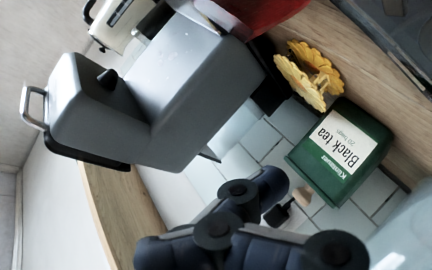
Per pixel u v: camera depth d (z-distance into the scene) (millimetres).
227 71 281
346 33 146
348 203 343
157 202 580
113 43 588
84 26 1162
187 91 269
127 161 280
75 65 245
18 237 1069
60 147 214
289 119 452
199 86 271
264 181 85
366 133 215
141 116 281
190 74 268
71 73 232
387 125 204
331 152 232
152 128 277
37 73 1146
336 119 241
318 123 254
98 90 241
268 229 52
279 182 85
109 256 353
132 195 543
